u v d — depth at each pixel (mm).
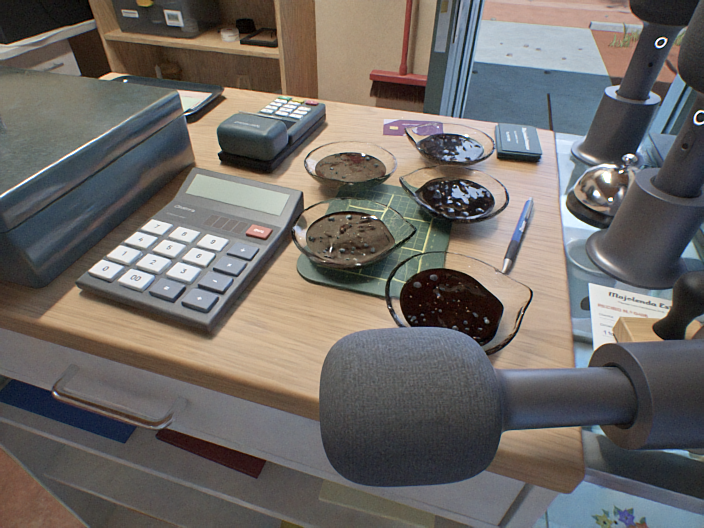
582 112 3113
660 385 237
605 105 534
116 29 1828
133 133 444
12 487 1169
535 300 385
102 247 430
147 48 2013
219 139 535
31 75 526
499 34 4629
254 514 760
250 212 446
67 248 396
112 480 799
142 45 1981
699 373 240
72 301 376
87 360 416
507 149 571
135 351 341
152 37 1749
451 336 246
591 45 4370
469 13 1274
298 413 326
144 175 471
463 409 218
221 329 355
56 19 1747
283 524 746
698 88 308
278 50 1644
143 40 1738
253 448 437
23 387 679
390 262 414
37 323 361
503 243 444
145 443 624
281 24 1547
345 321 363
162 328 355
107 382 435
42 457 800
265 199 450
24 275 370
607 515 609
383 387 220
